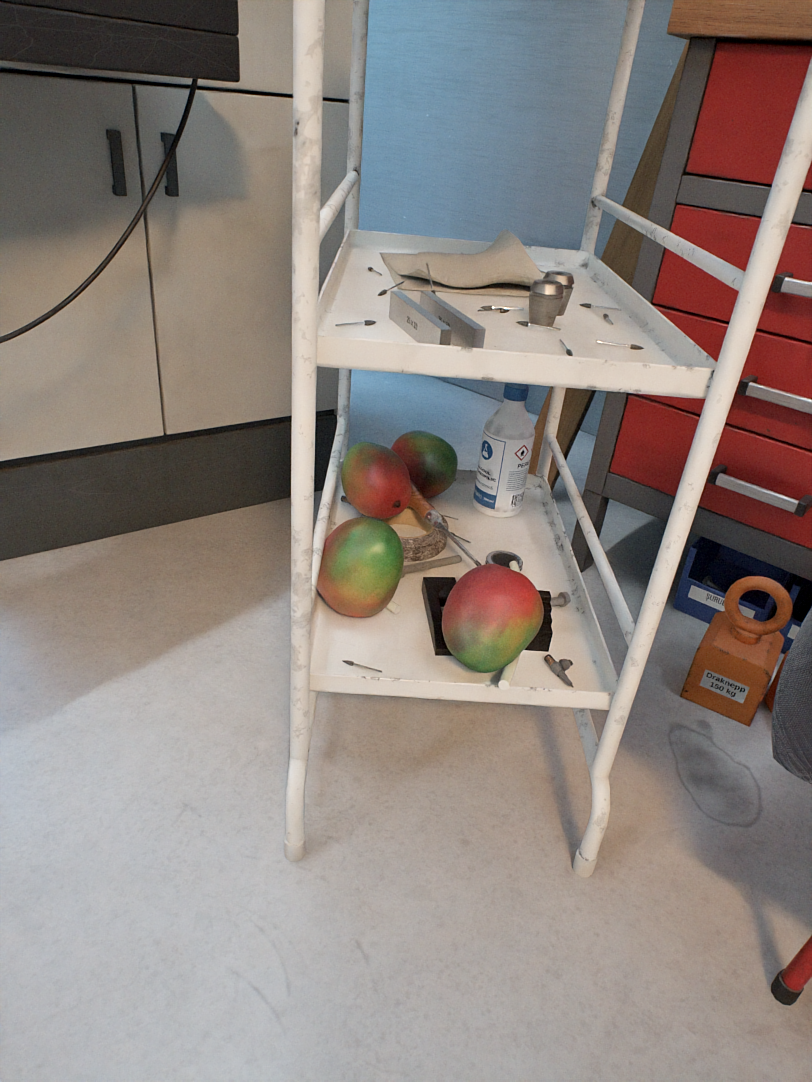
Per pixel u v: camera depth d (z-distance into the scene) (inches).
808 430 40.02
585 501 50.85
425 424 74.53
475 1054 25.77
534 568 38.34
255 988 26.99
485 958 28.68
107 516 50.86
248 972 27.45
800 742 22.20
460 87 72.07
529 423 40.40
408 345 22.04
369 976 27.71
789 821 35.67
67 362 43.90
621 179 65.15
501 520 42.43
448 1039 26.10
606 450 48.44
